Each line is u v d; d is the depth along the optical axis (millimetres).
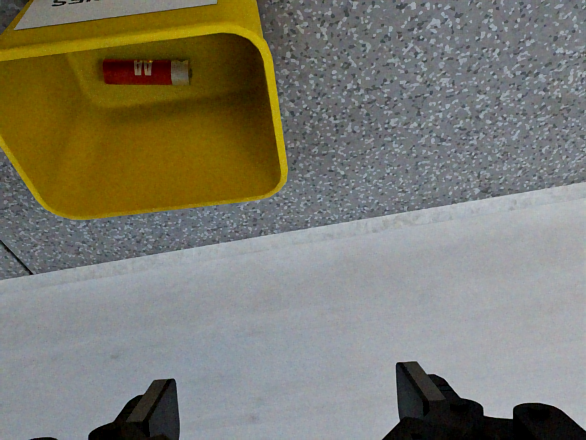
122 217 417
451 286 394
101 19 227
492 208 426
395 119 359
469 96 348
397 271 411
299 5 295
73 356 419
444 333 371
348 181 401
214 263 451
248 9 231
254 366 383
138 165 302
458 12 304
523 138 378
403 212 431
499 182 410
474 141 377
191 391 380
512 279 388
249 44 309
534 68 334
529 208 425
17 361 426
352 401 353
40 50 210
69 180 293
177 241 443
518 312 370
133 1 236
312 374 371
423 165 392
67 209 283
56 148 289
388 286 404
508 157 391
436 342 368
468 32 313
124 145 313
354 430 341
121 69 302
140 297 443
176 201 283
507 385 340
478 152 386
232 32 209
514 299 377
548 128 372
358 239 438
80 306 449
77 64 312
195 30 208
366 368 366
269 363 382
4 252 441
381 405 348
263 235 443
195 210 416
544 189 419
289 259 438
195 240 443
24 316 454
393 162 389
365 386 358
